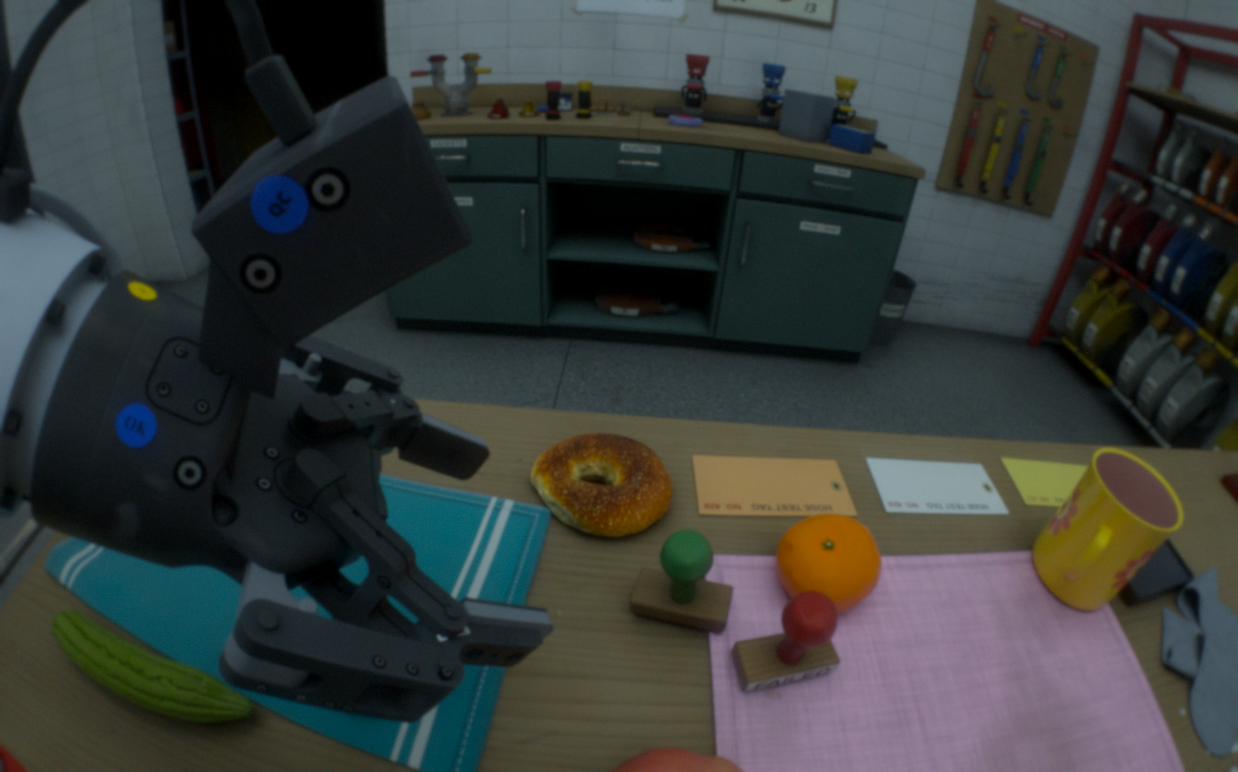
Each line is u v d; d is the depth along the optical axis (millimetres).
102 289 89
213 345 104
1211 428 1486
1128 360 1750
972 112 1863
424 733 240
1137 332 1914
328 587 140
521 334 2137
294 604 111
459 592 317
